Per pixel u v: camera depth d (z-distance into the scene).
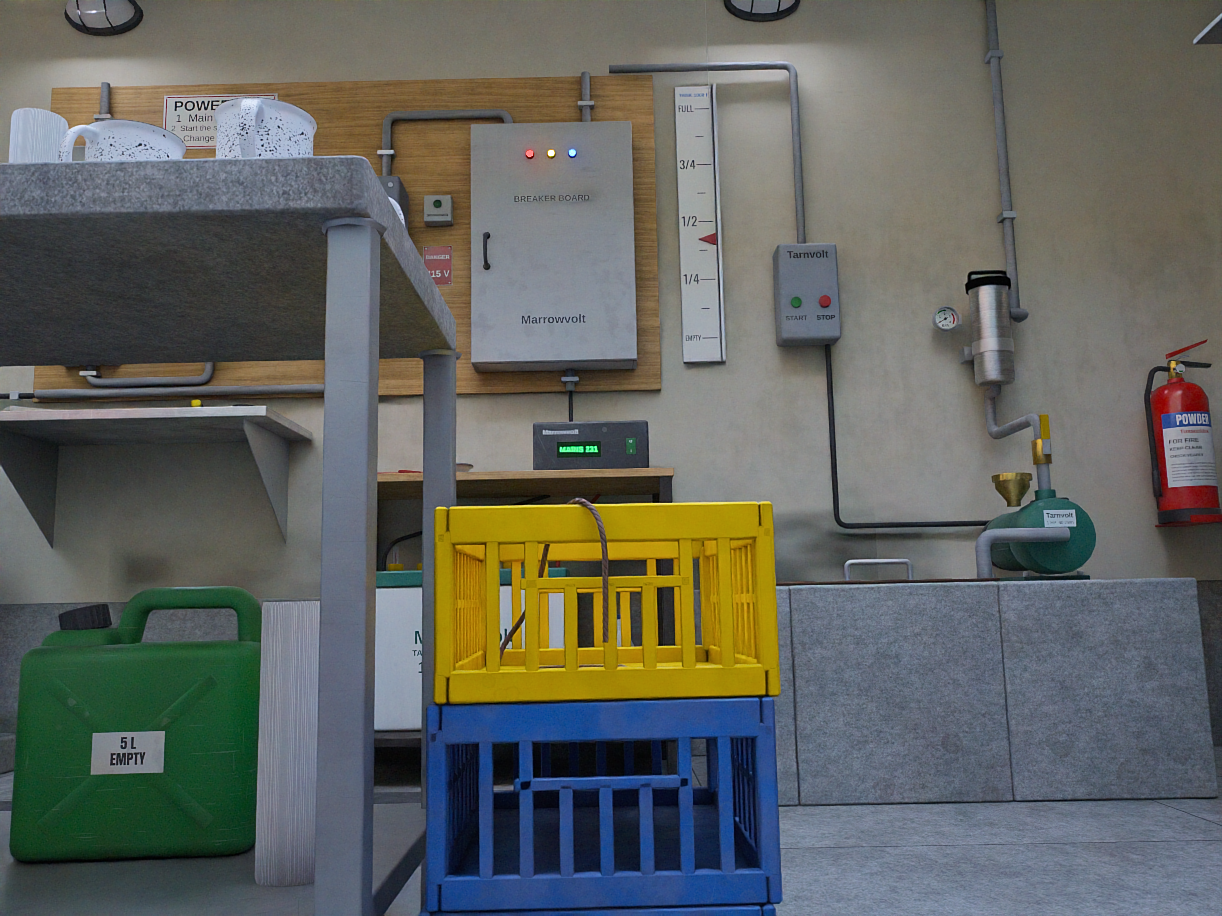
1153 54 3.079
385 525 2.889
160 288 1.044
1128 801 2.081
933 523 2.845
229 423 2.619
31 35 3.111
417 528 2.887
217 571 2.874
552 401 2.937
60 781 1.008
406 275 1.024
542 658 1.261
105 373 2.929
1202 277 2.978
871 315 2.968
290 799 0.913
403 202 2.911
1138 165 3.028
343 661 0.814
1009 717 2.116
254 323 1.179
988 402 2.858
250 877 0.938
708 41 3.094
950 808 2.047
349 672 0.813
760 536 0.901
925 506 2.887
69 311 1.117
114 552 2.883
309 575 2.870
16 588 2.870
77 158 2.944
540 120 3.031
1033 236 2.999
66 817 1.004
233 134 0.917
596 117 3.032
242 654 1.042
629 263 2.846
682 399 2.936
